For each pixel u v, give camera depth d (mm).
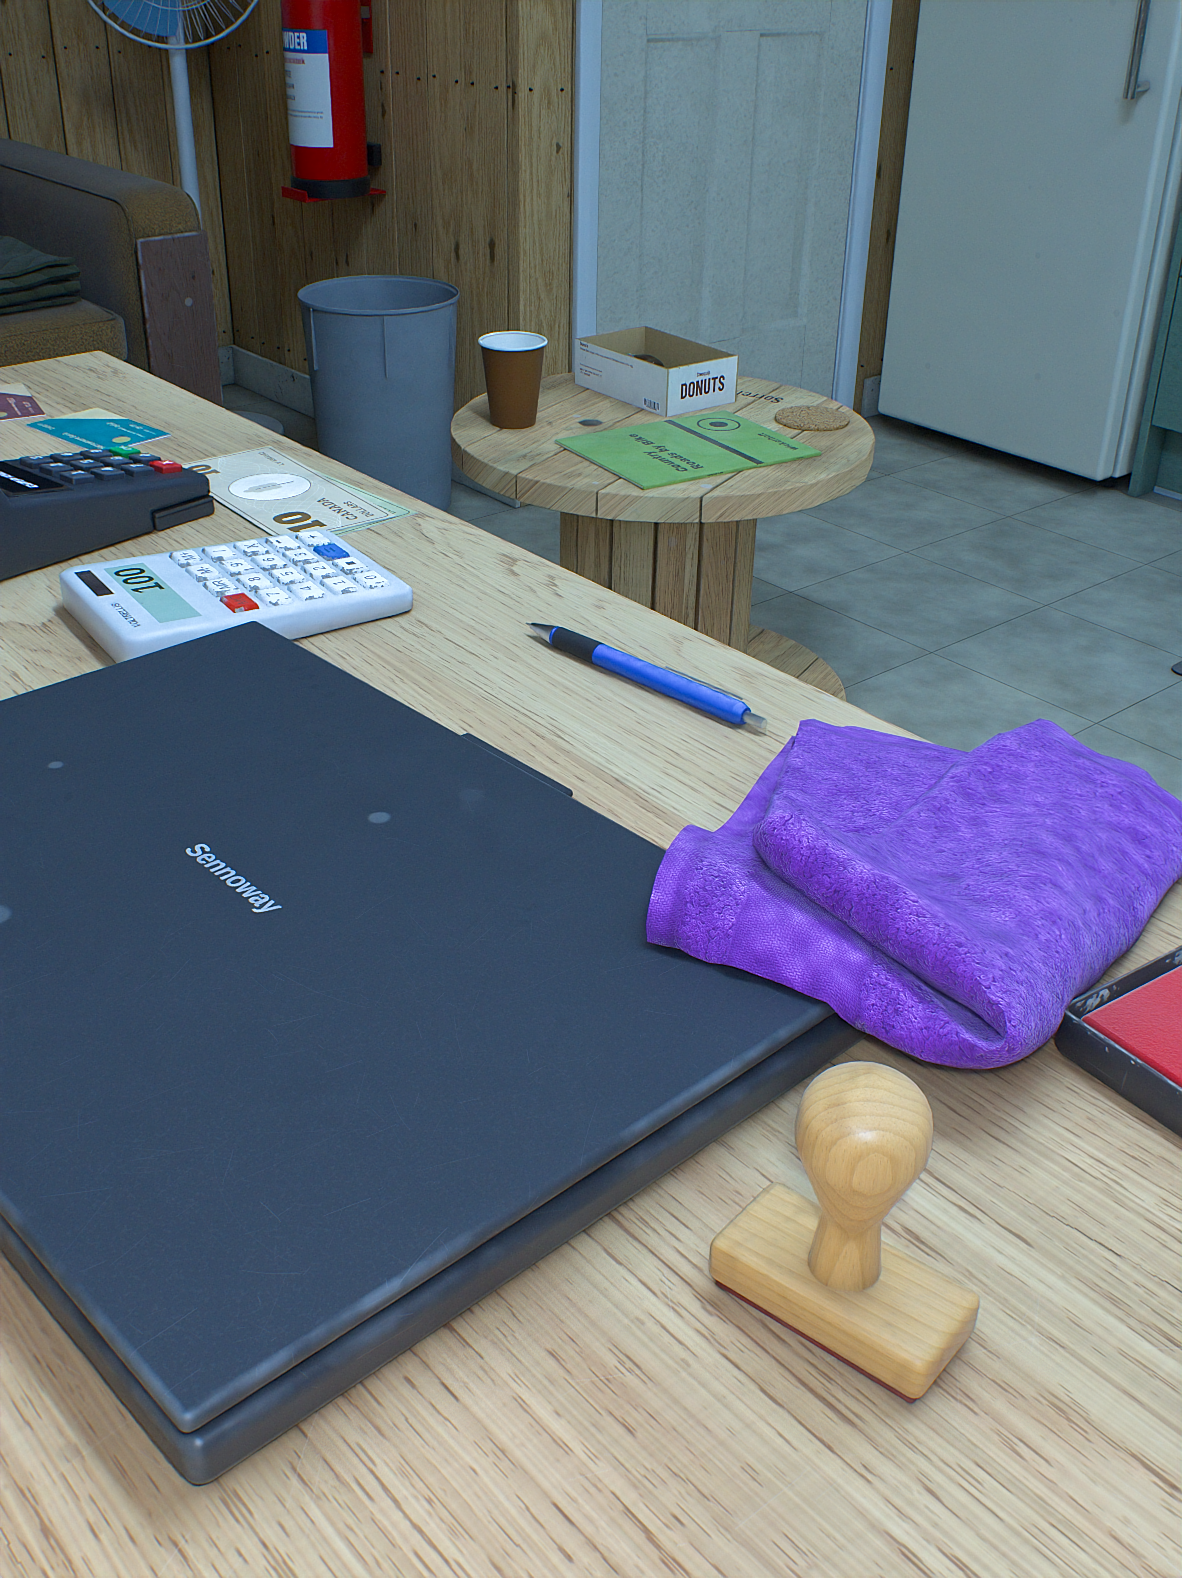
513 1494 345
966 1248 411
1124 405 3024
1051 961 464
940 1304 373
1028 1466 353
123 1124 405
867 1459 354
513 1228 391
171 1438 338
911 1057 478
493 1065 428
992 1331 387
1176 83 2718
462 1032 440
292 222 3311
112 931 479
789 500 1874
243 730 593
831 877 462
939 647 2480
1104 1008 478
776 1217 397
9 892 496
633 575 2042
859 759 599
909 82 3234
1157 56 2705
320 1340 348
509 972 465
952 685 2362
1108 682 2382
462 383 3024
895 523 2963
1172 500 3112
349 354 2731
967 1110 458
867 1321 368
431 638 736
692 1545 335
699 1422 362
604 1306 392
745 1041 439
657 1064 430
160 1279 360
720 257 3085
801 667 2328
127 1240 370
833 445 2009
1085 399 3036
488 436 2023
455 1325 386
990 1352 381
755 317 3228
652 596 2059
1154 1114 453
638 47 2755
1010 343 3127
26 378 1108
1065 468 3122
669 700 685
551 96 2678
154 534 847
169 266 2603
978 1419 364
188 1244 370
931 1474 351
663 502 1833
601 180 2820
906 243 3243
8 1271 397
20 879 503
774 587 2679
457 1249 372
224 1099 414
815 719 627
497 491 1924
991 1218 420
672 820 597
